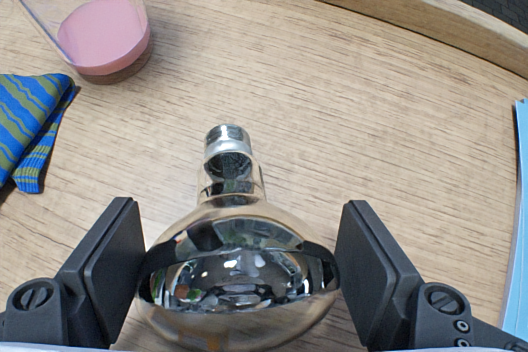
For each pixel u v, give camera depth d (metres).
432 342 0.053
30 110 0.161
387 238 0.081
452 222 0.167
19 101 0.164
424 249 0.162
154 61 0.194
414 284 0.069
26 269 0.150
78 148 0.173
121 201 0.097
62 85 0.171
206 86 0.189
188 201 0.165
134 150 0.174
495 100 0.197
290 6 0.215
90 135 0.176
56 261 0.152
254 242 0.085
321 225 0.164
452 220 0.167
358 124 0.185
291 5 0.215
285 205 0.167
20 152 0.159
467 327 0.055
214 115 0.183
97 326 0.075
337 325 0.148
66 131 0.176
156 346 0.141
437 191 0.173
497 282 0.156
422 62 0.204
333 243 0.161
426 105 0.192
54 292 0.063
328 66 0.198
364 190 0.171
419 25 0.205
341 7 0.217
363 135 0.183
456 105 0.194
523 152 0.178
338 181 0.172
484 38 0.192
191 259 0.084
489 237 0.165
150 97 0.185
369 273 0.081
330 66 0.198
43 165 0.169
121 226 0.088
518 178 0.177
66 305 0.066
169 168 0.171
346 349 0.144
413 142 0.183
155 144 0.175
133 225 0.098
